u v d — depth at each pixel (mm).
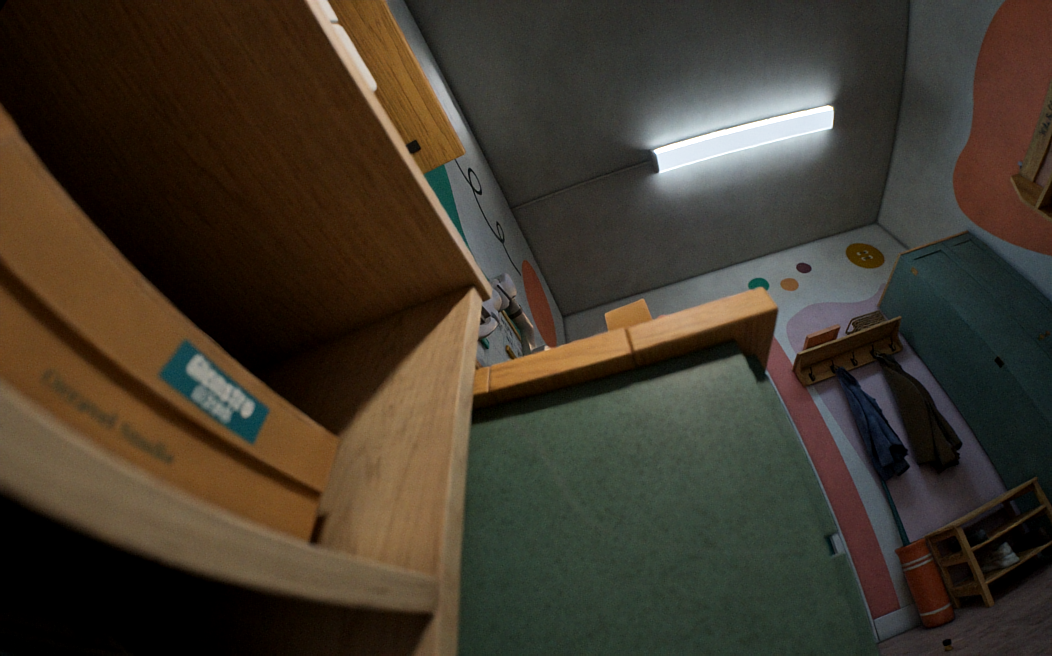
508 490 250
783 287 2597
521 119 2073
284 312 315
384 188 233
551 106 2015
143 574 197
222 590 175
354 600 98
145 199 204
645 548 189
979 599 749
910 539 1172
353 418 245
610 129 2129
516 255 2296
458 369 236
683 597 161
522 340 946
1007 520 894
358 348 309
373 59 555
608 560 192
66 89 118
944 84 1269
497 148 2212
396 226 257
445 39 1675
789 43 1598
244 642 142
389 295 307
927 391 1505
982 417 1179
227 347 350
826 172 2251
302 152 205
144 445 89
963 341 1288
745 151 2196
